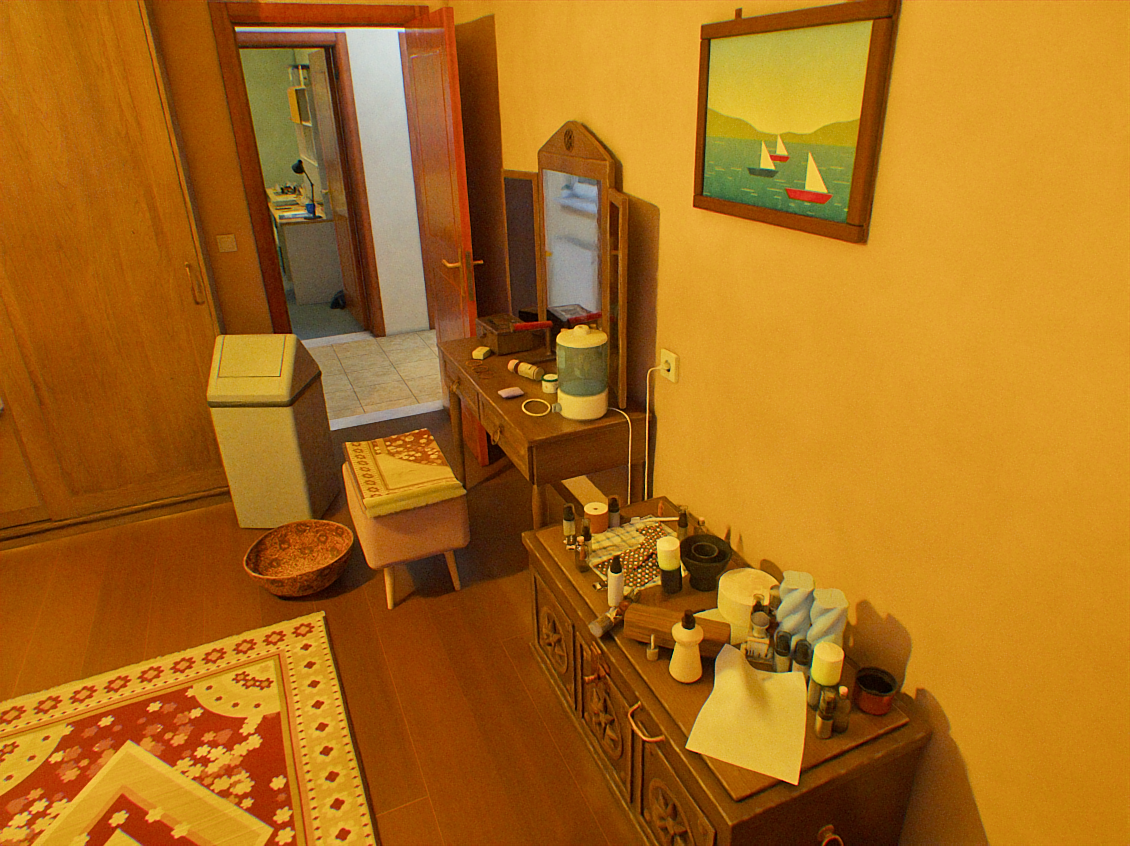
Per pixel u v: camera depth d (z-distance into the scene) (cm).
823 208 154.9
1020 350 122.4
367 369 509.3
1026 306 120.0
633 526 219.9
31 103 261.8
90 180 277.2
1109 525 114.4
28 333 287.1
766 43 161.2
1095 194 107.2
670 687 160.6
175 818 193.7
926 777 161.3
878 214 144.1
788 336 175.5
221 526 326.7
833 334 161.6
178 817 194.0
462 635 257.1
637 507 230.0
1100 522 115.6
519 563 295.4
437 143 335.6
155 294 300.3
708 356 208.9
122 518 328.5
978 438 133.0
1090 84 105.0
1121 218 104.7
